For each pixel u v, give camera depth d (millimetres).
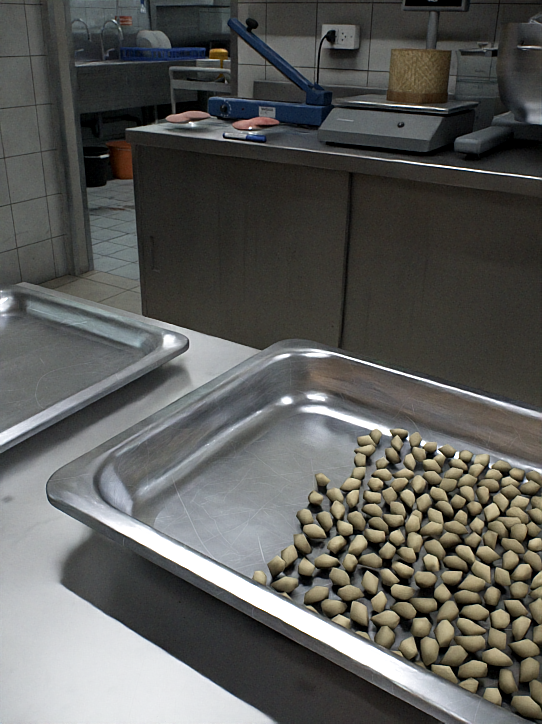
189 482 454
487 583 377
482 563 380
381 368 527
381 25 2178
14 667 323
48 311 695
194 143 1884
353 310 1852
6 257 3100
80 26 5453
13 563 386
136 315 718
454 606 351
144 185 2068
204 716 302
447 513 423
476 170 1503
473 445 489
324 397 550
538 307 1580
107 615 353
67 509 372
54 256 3331
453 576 369
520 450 473
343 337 1901
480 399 487
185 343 611
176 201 2023
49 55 2984
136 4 5879
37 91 3017
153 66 5258
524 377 1658
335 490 436
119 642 338
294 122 2074
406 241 1699
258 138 1789
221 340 665
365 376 533
